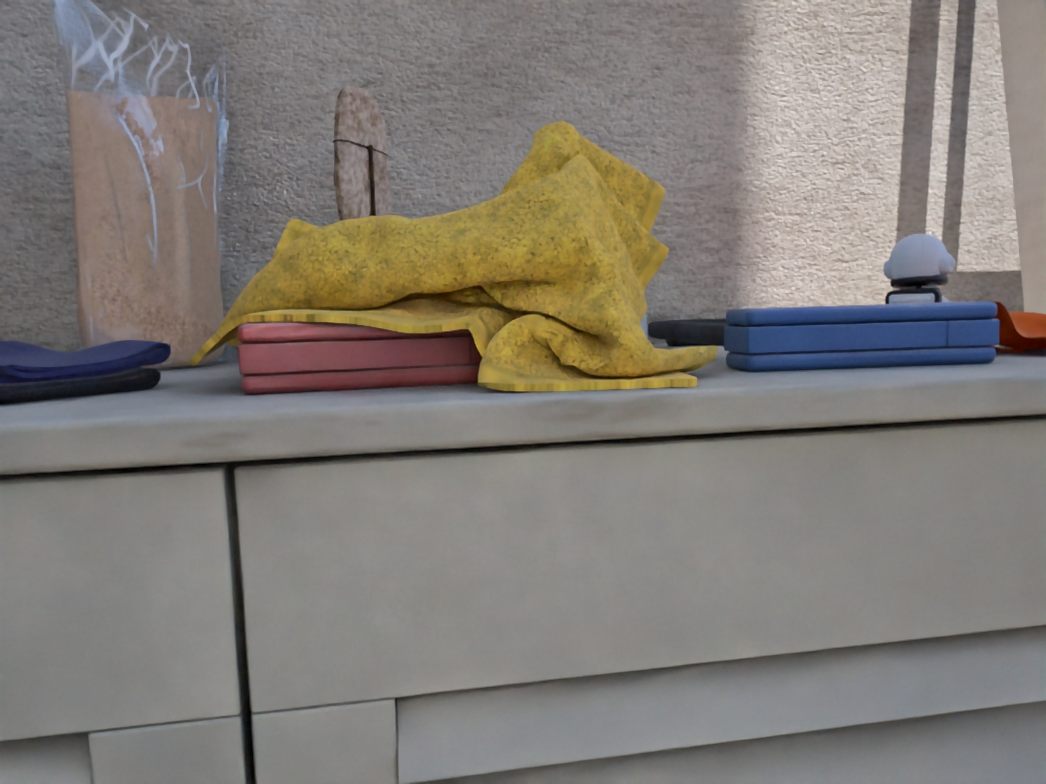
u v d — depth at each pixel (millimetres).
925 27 822
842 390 349
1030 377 366
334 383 378
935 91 831
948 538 380
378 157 537
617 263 403
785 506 363
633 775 373
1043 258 712
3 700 311
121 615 316
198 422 303
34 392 364
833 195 822
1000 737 404
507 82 752
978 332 424
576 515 346
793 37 797
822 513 367
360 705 337
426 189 749
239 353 365
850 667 386
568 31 757
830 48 806
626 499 349
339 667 334
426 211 751
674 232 796
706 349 396
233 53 707
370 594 333
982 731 405
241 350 365
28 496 306
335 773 338
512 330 360
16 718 313
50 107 685
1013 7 732
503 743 349
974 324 423
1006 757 400
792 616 369
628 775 373
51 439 294
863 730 397
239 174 718
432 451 342
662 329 632
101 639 316
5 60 676
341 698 335
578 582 349
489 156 756
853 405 351
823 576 370
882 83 819
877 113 822
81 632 314
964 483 379
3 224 688
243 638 748
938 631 384
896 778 388
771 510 362
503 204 375
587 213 371
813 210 820
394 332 384
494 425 323
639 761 376
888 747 395
